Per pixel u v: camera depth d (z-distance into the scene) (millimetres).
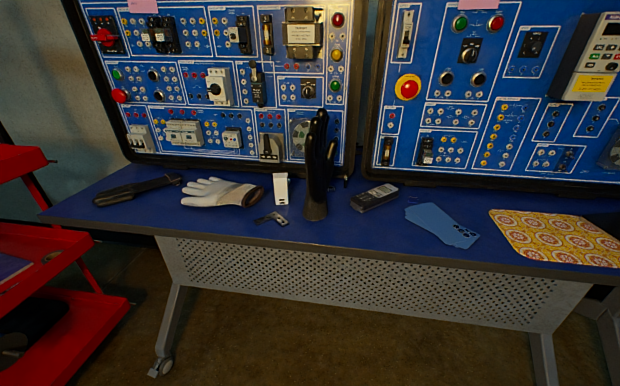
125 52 691
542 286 673
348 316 1220
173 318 1011
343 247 532
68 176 1425
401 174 752
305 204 600
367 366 1035
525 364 1042
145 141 791
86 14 657
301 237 557
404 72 615
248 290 870
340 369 1025
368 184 759
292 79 662
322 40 612
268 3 586
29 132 1311
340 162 759
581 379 996
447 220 598
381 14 551
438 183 721
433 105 643
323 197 595
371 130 700
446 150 694
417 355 1071
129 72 717
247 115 729
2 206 1644
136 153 857
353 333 1150
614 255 510
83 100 1172
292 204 667
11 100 1230
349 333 1150
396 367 1032
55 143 1322
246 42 619
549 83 583
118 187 712
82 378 997
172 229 581
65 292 1134
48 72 1128
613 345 854
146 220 608
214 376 1004
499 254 514
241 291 879
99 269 1465
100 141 1273
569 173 676
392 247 531
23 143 1354
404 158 723
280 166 799
